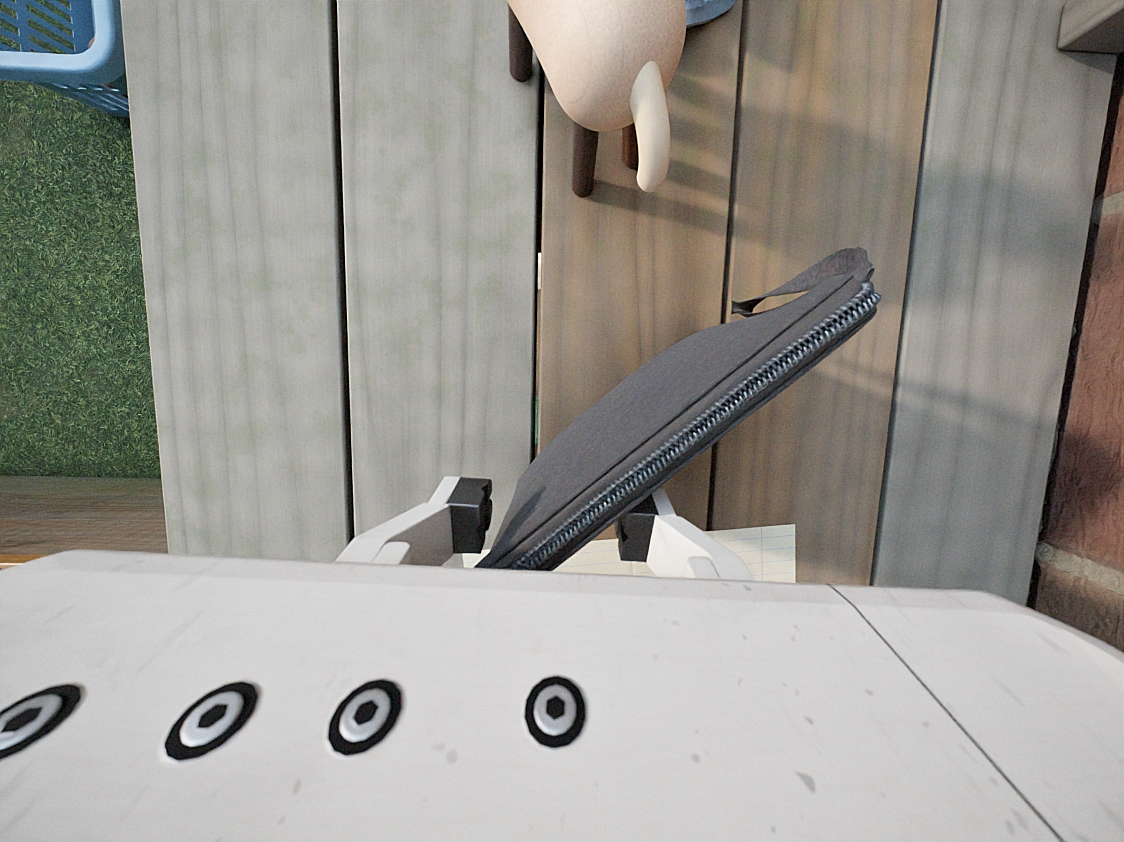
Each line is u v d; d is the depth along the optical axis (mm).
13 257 970
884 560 229
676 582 69
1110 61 203
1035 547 233
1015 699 52
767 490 222
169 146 190
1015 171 207
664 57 123
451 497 103
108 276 983
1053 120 205
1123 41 193
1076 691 53
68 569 61
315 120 192
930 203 207
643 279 206
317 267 199
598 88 125
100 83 743
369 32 188
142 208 193
